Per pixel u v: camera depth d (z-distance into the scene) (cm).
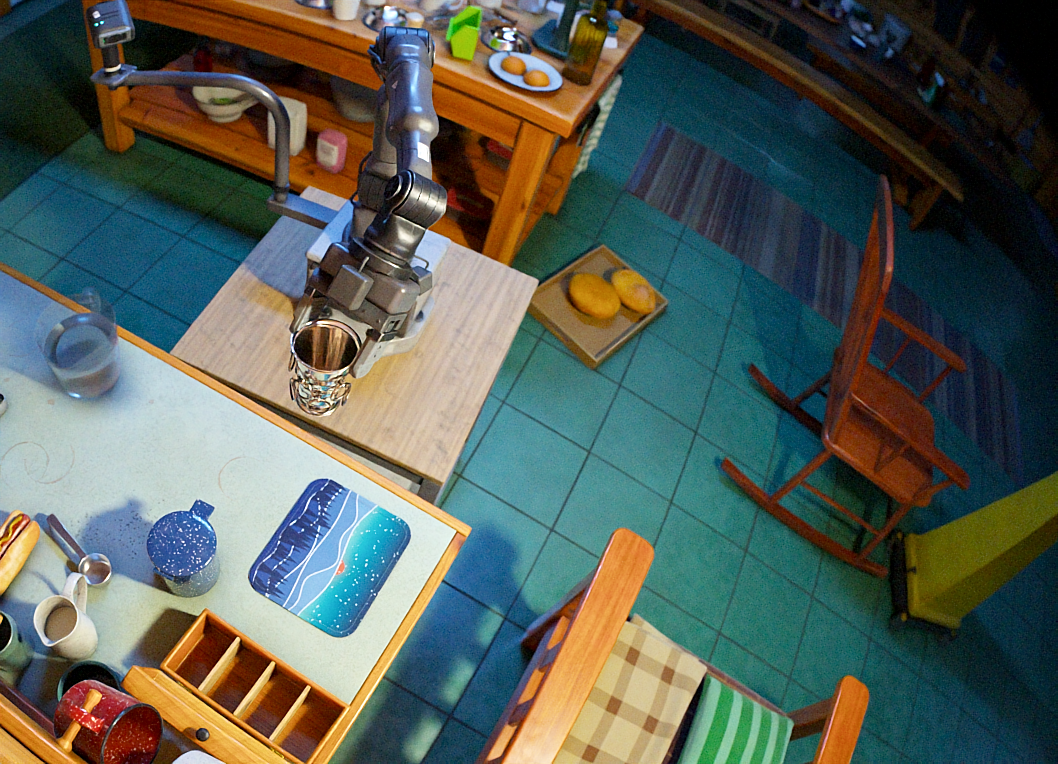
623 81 325.1
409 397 130.3
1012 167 394.2
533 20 180.8
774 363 243.5
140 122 248.2
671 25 374.7
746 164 303.7
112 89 104.3
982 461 235.2
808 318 257.3
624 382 232.5
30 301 121.2
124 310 232.9
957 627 184.3
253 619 99.3
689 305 251.7
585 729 137.7
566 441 220.6
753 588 202.4
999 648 195.2
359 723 180.9
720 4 372.3
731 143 311.1
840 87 290.7
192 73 102.9
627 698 140.9
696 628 195.9
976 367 261.4
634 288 235.9
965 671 191.0
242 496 107.1
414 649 190.1
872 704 185.9
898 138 276.1
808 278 268.3
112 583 100.2
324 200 151.7
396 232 68.0
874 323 139.8
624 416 226.4
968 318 279.1
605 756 135.4
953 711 184.1
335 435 128.2
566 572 201.7
